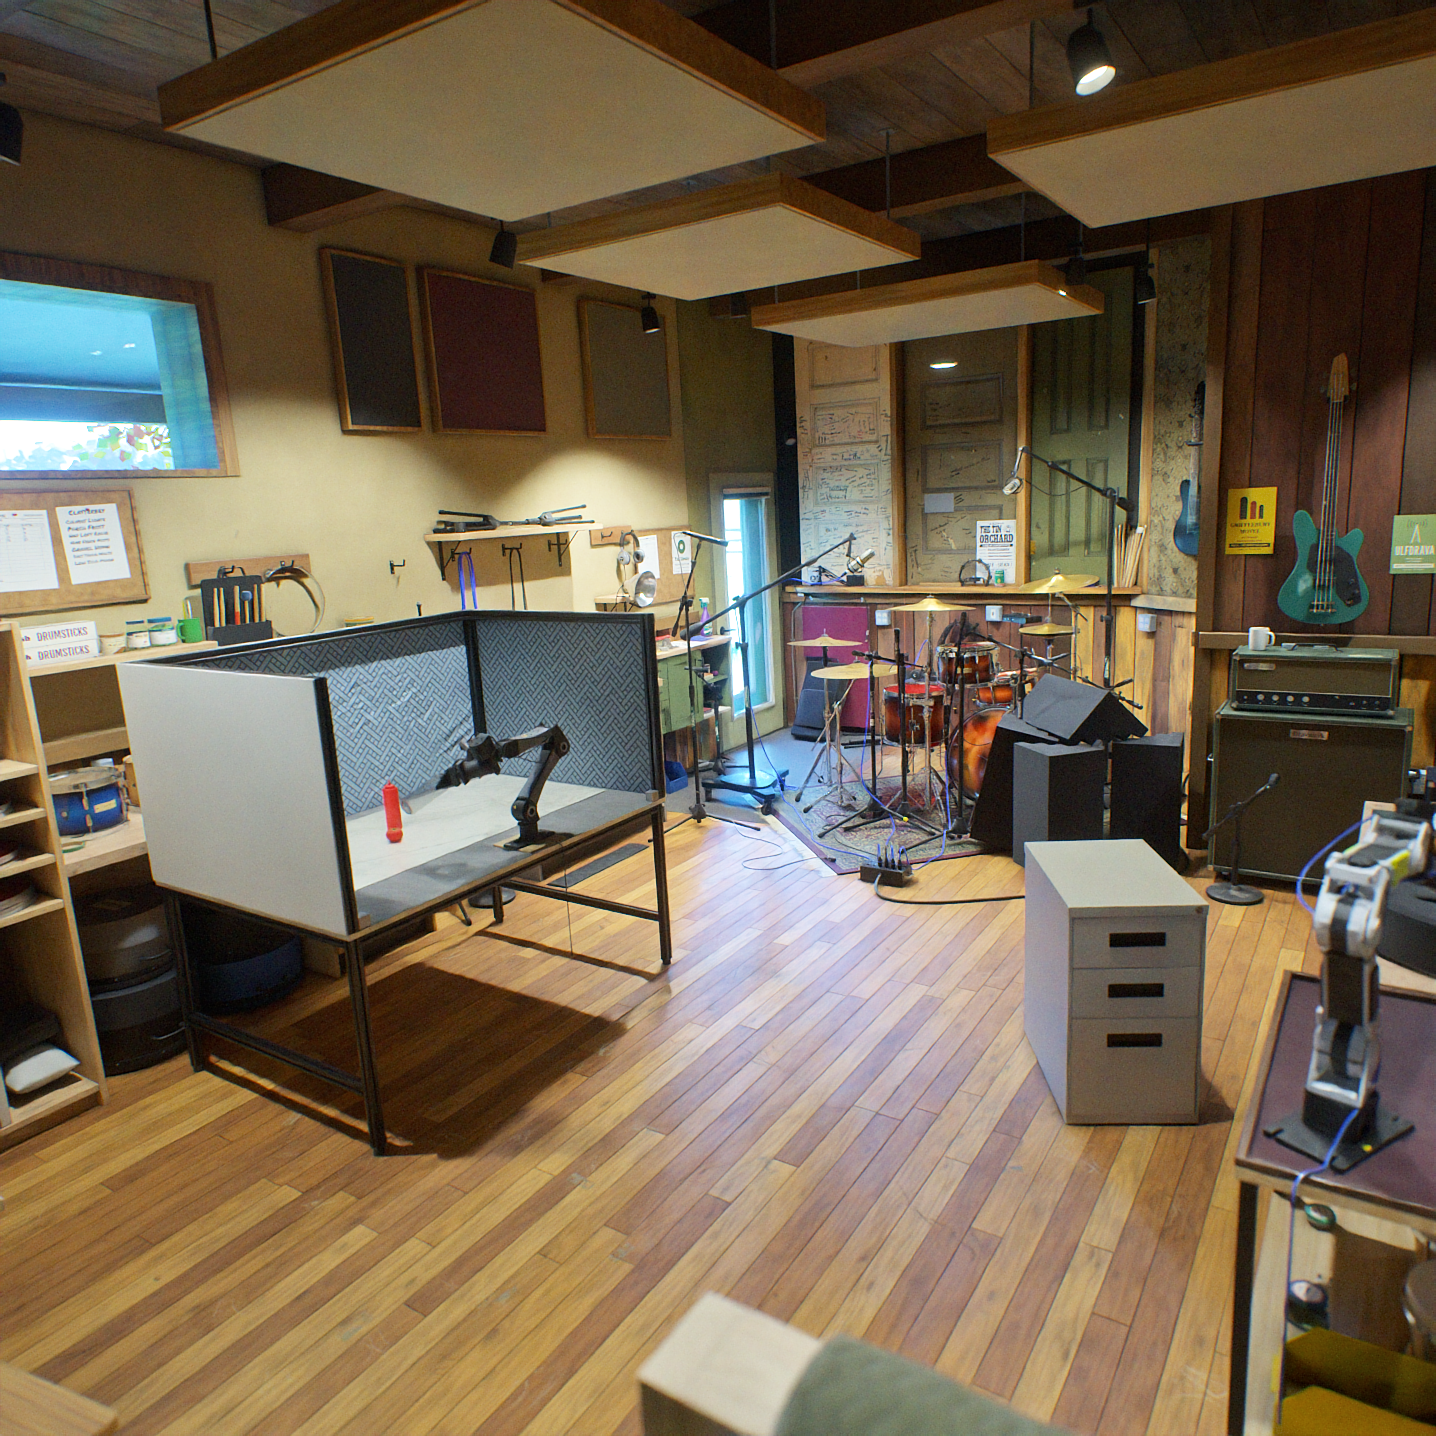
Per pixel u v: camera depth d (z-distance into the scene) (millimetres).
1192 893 2980
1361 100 2806
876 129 4308
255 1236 2788
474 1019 3908
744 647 6248
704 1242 2673
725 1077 3427
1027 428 6995
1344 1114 1641
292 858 3011
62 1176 3095
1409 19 2525
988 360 7123
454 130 2660
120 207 3948
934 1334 2347
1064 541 7091
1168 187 3546
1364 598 4597
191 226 4177
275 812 3012
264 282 4452
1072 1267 2524
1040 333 6894
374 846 3718
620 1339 2379
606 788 4325
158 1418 2238
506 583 5767
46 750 3816
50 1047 3460
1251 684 4654
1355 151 3260
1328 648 4657
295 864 3009
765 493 7915
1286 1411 1707
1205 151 3172
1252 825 4707
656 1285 2536
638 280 4565
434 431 5255
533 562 5933
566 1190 2905
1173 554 6523
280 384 4546
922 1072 3395
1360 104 2837
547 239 4030
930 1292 2469
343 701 4067
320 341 4696
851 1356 777
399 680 4284
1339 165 3402
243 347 4393
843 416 7780
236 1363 2372
